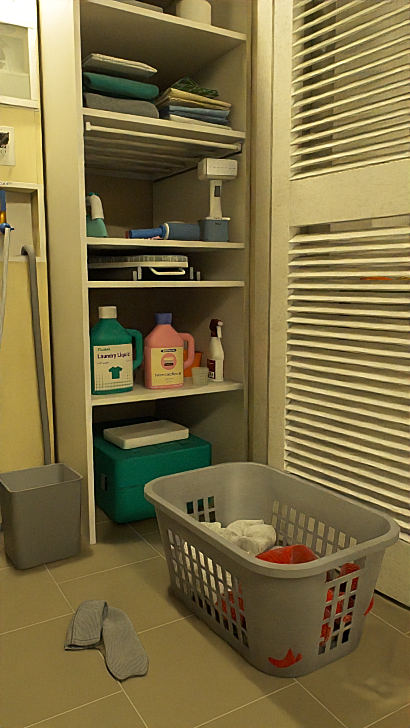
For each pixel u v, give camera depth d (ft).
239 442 6.521
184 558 4.391
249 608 3.721
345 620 3.845
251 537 4.743
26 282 6.002
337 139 4.755
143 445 6.397
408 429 4.421
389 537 3.808
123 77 5.674
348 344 4.813
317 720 3.394
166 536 4.585
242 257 6.202
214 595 4.212
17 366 6.059
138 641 4.059
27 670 3.834
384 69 5.453
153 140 6.085
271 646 3.686
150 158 6.982
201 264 6.967
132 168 7.049
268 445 5.661
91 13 5.258
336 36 4.658
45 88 5.835
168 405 8.037
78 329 5.478
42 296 6.103
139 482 6.107
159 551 5.515
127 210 7.838
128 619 4.270
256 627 3.711
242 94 5.985
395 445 4.476
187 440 6.697
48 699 3.568
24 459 6.216
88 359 5.417
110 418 8.082
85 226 5.249
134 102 5.523
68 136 5.319
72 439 5.910
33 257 5.827
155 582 4.949
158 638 4.174
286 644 3.653
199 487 5.141
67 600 4.672
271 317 5.470
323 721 3.386
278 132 5.189
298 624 3.604
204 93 5.869
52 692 3.629
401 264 5.886
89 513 5.611
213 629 4.245
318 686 3.678
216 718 3.411
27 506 5.086
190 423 7.510
